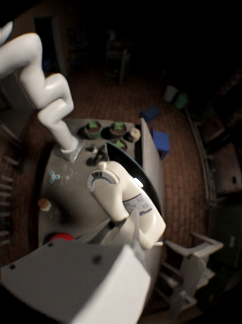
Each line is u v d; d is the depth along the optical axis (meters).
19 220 0.847
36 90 0.199
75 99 1.885
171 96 2.082
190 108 2.350
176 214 1.245
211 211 1.256
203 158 1.719
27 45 0.061
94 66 2.787
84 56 2.275
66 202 0.471
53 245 0.056
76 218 0.446
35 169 1.218
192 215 1.253
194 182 1.484
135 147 0.656
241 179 0.906
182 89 2.868
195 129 2.020
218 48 1.229
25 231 0.807
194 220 1.220
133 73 2.759
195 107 2.242
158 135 1.388
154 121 1.876
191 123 1.994
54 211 0.437
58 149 0.571
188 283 0.325
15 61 0.070
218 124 1.432
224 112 1.535
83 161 0.575
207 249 0.540
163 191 1.332
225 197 1.356
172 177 1.468
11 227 0.740
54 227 0.400
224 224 0.877
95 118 1.717
